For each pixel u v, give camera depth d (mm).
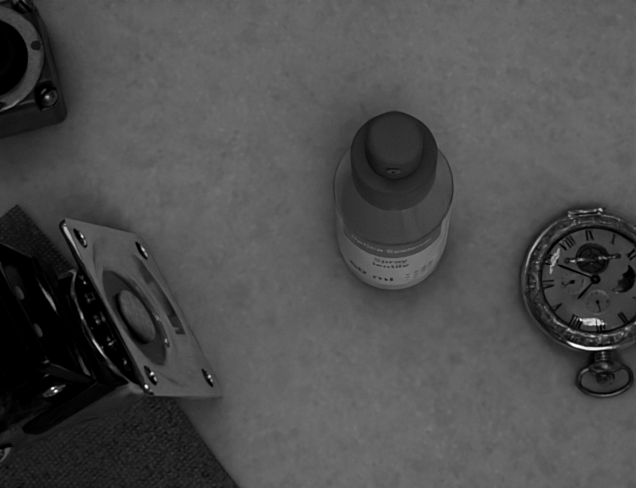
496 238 618
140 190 626
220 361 611
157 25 639
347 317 613
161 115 632
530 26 635
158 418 606
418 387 607
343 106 630
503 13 637
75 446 604
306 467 602
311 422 605
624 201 620
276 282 617
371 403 606
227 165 627
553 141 625
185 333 608
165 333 600
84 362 541
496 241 618
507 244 617
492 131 627
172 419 606
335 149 627
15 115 613
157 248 621
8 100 608
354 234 557
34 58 611
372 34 636
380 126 508
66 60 637
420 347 610
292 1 640
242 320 614
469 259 617
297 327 613
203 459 602
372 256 571
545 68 631
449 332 611
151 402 607
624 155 623
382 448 603
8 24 615
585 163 623
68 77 636
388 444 603
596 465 599
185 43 638
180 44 637
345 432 604
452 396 606
